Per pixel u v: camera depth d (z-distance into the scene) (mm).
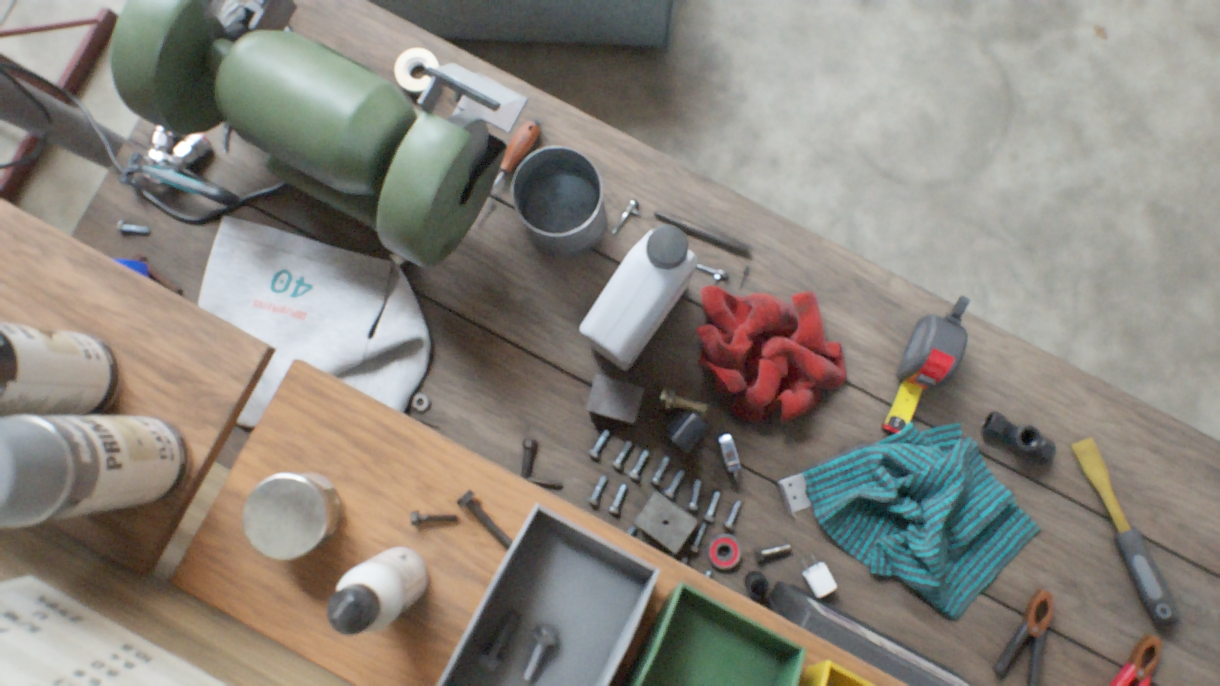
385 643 699
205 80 967
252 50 906
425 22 1946
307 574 704
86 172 2046
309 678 671
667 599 685
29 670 506
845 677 666
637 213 1114
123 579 671
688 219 1118
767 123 2050
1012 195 2034
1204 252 2021
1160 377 1997
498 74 1135
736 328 1077
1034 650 1056
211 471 1042
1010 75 2058
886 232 2027
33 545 650
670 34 1942
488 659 676
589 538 673
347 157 908
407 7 1873
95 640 570
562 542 701
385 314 1074
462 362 1104
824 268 1112
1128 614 1075
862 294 1109
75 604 600
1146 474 1089
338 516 694
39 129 1502
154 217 1120
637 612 644
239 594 703
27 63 2068
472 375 1102
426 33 1140
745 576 1078
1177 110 2049
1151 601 1054
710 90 2057
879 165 2041
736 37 2068
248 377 702
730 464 1045
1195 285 2015
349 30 1140
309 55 917
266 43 911
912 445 1066
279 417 715
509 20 1915
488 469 710
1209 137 2044
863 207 2032
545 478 1091
